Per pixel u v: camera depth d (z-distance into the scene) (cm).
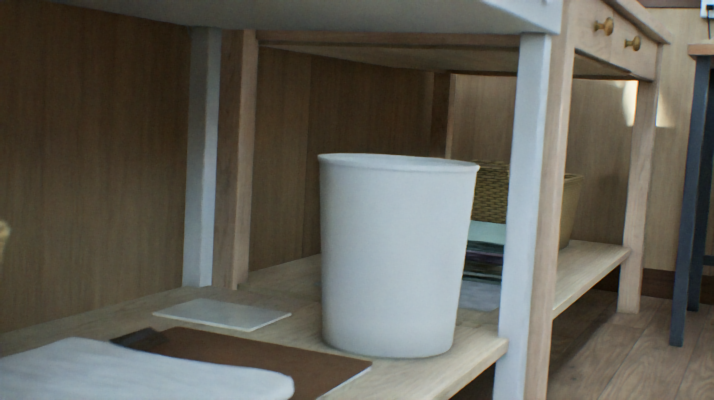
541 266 147.4
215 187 173.3
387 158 142.3
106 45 148.4
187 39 168.2
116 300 157.0
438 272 124.1
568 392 180.1
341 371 115.2
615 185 287.2
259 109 193.8
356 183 121.6
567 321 243.1
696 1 272.5
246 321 139.3
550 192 145.9
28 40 133.1
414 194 120.3
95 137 148.1
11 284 134.7
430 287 123.8
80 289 148.4
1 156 130.6
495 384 141.2
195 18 144.8
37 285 139.5
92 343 107.9
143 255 162.6
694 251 264.2
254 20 142.2
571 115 291.5
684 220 219.5
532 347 149.1
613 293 286.5
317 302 167.4
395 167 119.3
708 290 277.0
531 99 135.6
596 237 291.0
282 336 133.1
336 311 126.7
